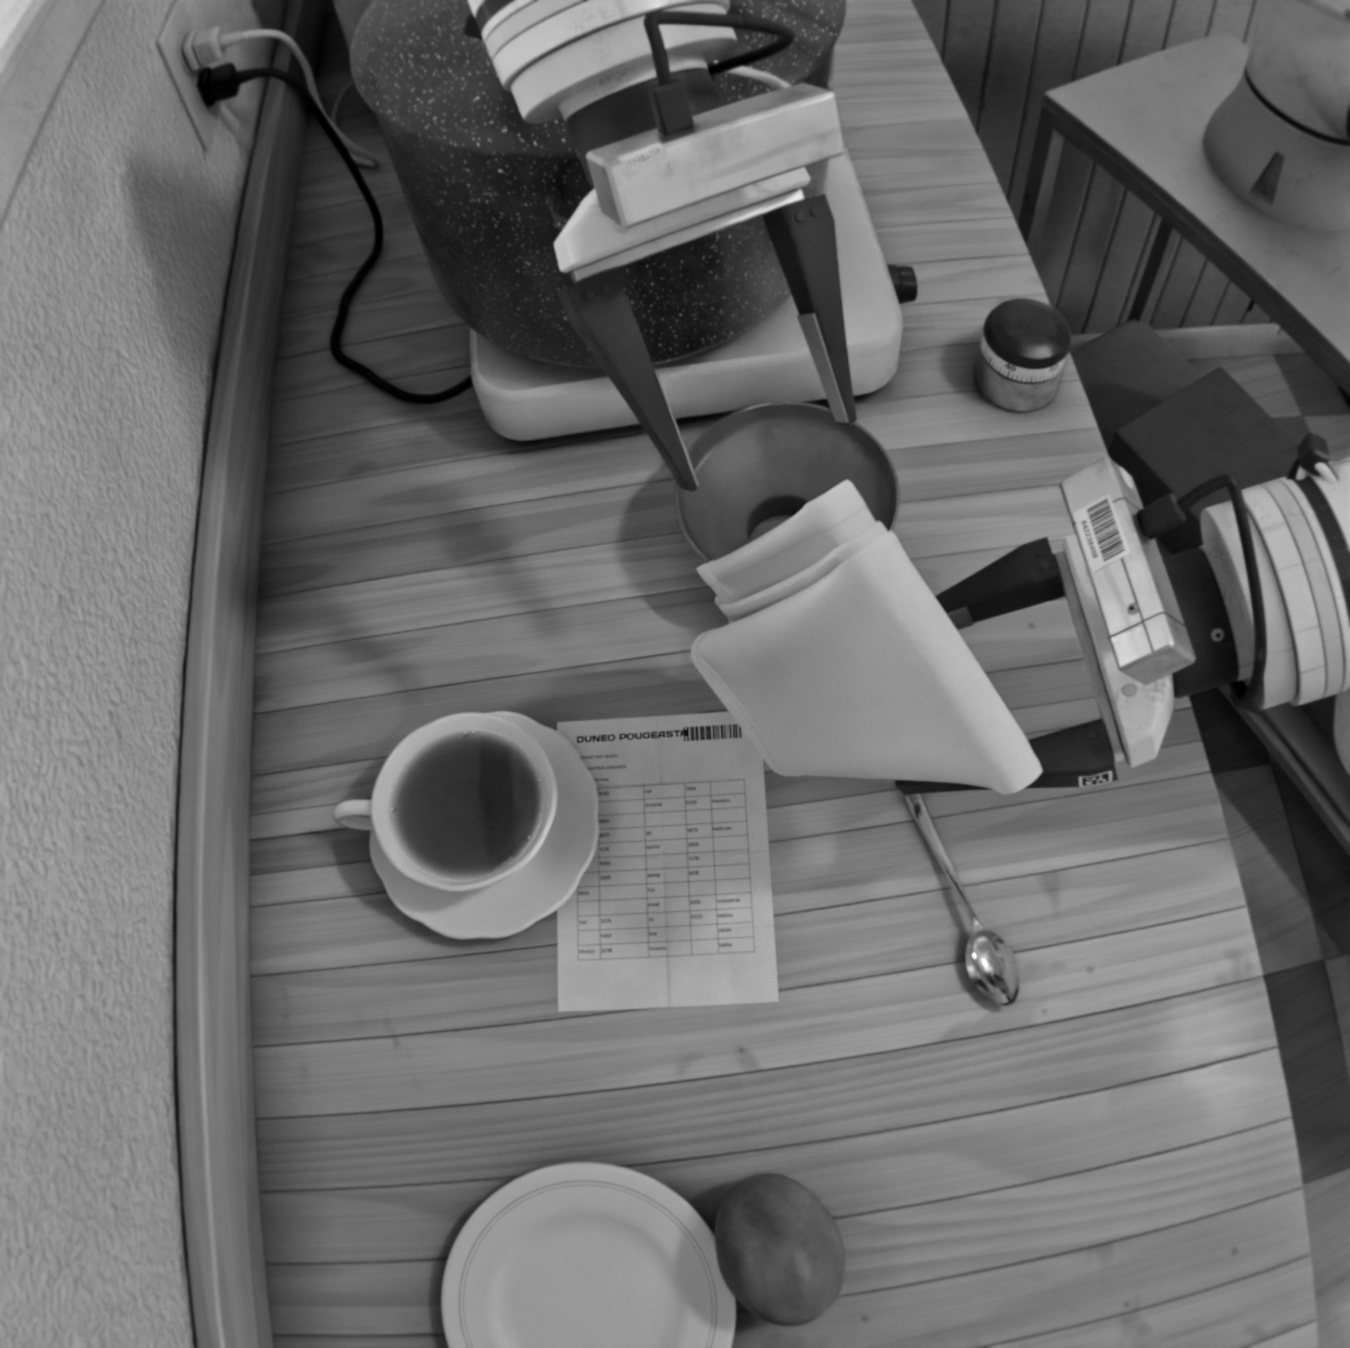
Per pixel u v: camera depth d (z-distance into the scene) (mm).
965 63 1312
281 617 762
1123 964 628
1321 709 1350
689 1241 573
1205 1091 594
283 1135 622
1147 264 1566
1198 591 463
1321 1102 1383
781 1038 628
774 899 661
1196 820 659
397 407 827
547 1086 626
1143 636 418
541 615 747
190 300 740
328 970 661
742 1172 600
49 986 471
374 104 570
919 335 820
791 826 678
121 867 564
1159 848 654
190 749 649
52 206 535
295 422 830
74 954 500
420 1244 593
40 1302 391
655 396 462
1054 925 641
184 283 730
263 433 813
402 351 850
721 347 740
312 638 753
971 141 908
